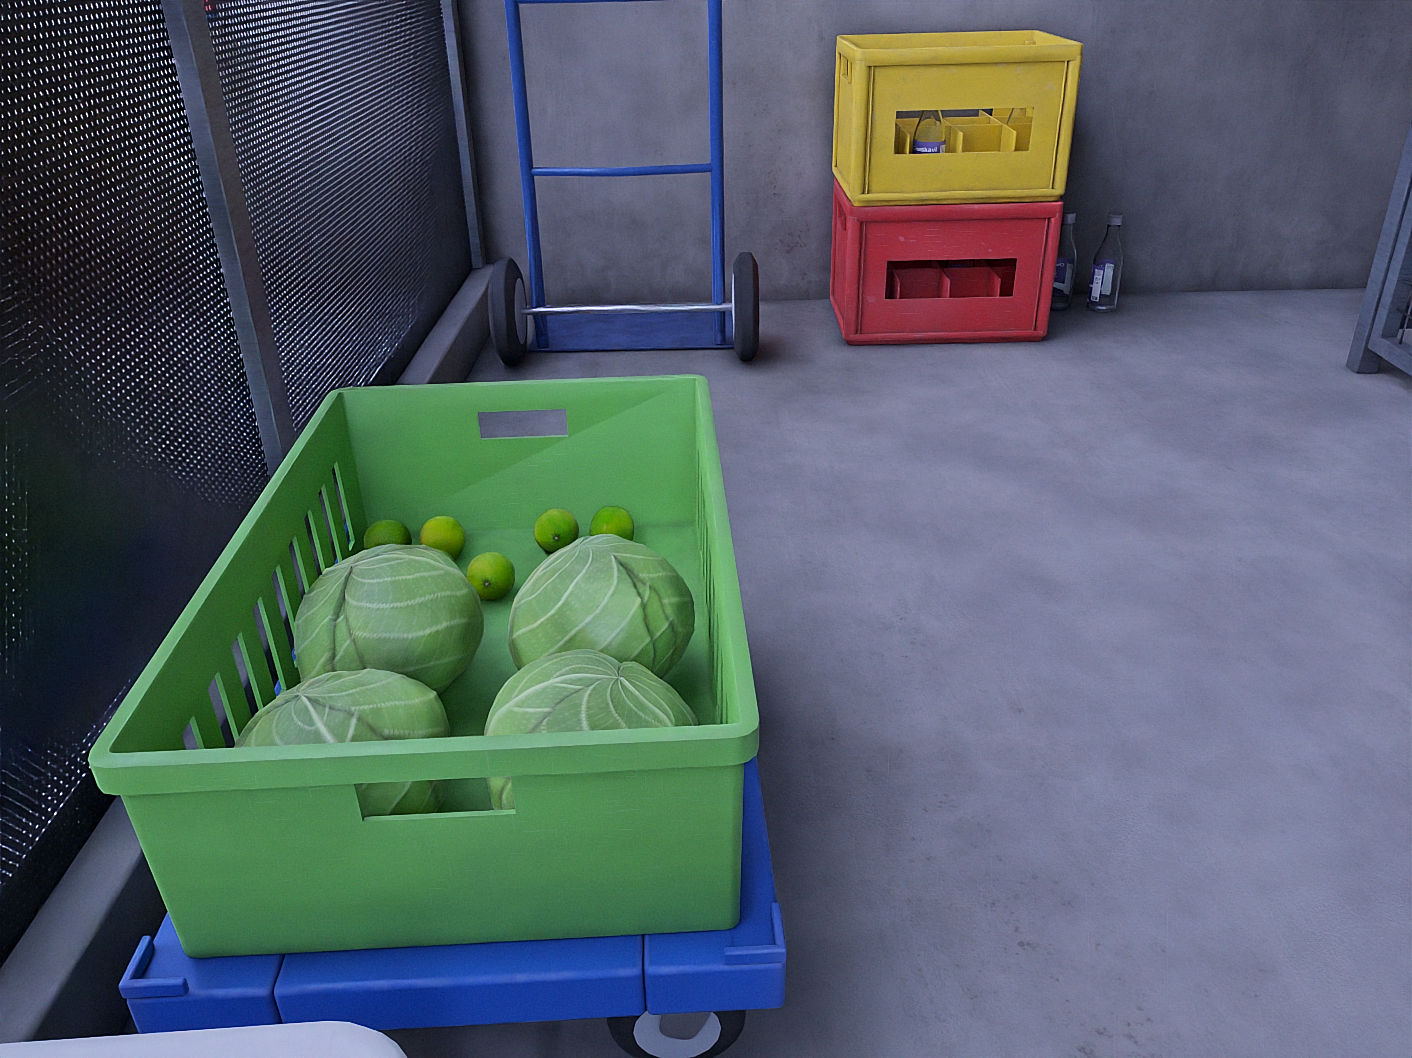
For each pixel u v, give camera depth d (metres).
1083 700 1.190
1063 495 1.613
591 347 2.203
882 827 1.030
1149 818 1.033
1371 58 2.236
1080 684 1.215
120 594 0.954
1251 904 0.941
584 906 0.701
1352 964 0.885
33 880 0.827
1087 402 1.919
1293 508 1.562
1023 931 0.921
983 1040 0.832
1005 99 1.986
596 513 1.143
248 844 0.661
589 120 2.300
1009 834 1.019
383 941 0.708
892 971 0.889
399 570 0.861
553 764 0.631
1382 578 1.393
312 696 0.723
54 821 0.859
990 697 1.199
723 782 0.655
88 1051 0.453
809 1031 0.842
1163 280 2.454
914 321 2.179
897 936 0.919
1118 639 1.289
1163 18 2.203
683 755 0.632
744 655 0.696
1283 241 2.412
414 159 1.931
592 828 0.668
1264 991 0.865
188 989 0.686
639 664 0.786
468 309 2.136
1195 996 0.862
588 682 0.726
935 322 2.180
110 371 0.944
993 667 1.246
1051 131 2.013
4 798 0.795
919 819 1.038
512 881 0.687
